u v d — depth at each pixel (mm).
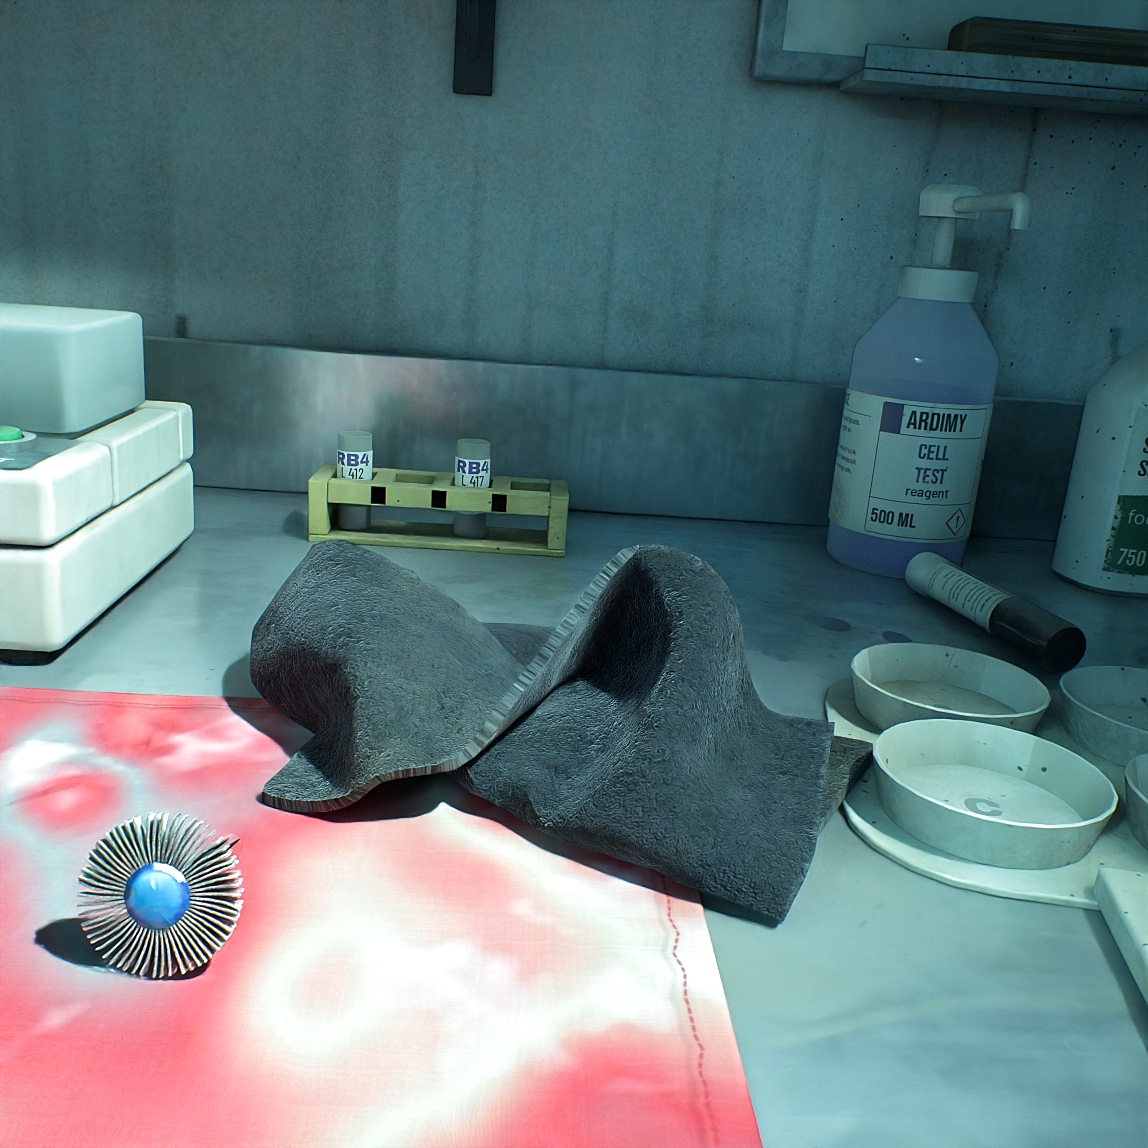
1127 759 390
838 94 651
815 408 691
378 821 323
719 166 661
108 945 260
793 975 271
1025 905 308
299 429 687
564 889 296
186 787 333
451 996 252
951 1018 259
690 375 684
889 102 653
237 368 675
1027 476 707
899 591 588
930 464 590
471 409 686
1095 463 603
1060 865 322
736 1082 232
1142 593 605
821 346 693
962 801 353
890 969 276
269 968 257
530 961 266
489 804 337
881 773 341
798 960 276
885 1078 239
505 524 663
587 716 349
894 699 396
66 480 404
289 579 393
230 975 253
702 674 324
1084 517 612
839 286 683
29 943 259
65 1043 229
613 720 341
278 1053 231
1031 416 695
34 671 410
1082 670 437
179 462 533
